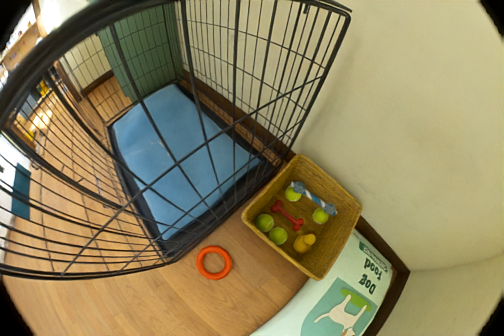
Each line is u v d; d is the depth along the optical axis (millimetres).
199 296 428
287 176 601
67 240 361
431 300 186
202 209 517
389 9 117
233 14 373
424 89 170
